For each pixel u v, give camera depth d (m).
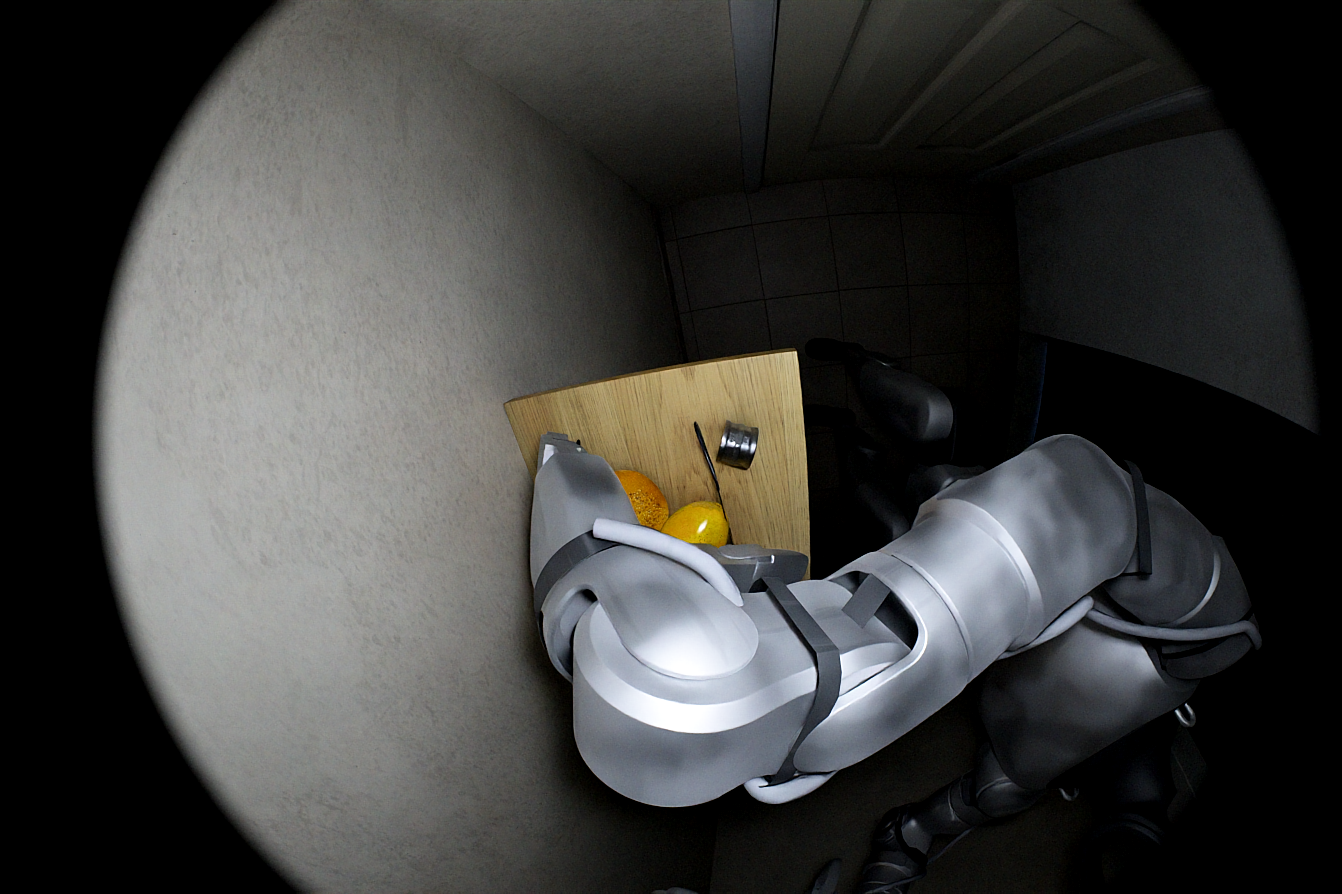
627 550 0.099
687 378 0.262
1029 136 0.390
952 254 0.871
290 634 0.078
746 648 0.068
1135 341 0.438
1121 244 0.400
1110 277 0.470
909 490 0.478
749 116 0.439
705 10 0.197
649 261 0.830
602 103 0.348
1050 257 0.672
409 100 0.137
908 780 0.669
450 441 0.226
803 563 0.173
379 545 0.151
